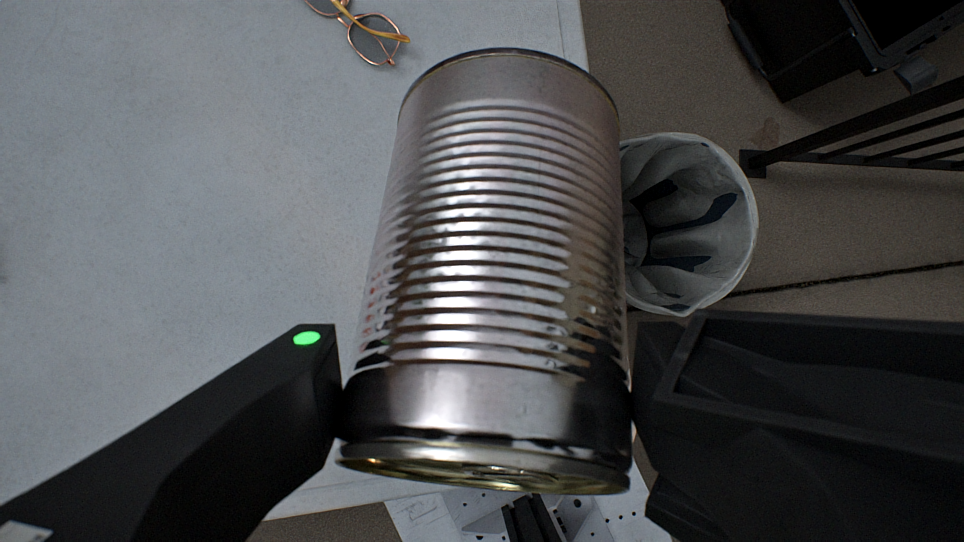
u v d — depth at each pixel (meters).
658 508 0.126
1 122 0.475
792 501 0.079
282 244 0.490
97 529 0.067
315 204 0.493
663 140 0.869
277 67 0.494
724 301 1.286
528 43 0.512
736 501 0.092
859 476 0.074
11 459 0.468
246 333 0.486
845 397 0.091
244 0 0.493
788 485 0.080
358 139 0.498
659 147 0.889
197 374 0.482
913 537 0.064
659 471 0.110
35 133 0.477
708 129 1.294
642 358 0.117
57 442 0.472
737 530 0.092
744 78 1.304
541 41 0.513
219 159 0.488
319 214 0.493
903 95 1.334
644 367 0.115
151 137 0.484
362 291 0.494
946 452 0.067
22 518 0.069
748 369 0.101
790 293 1.299
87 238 0.478
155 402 0.478
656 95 1.287
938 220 1.332
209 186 0.487
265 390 0.097
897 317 1.317
